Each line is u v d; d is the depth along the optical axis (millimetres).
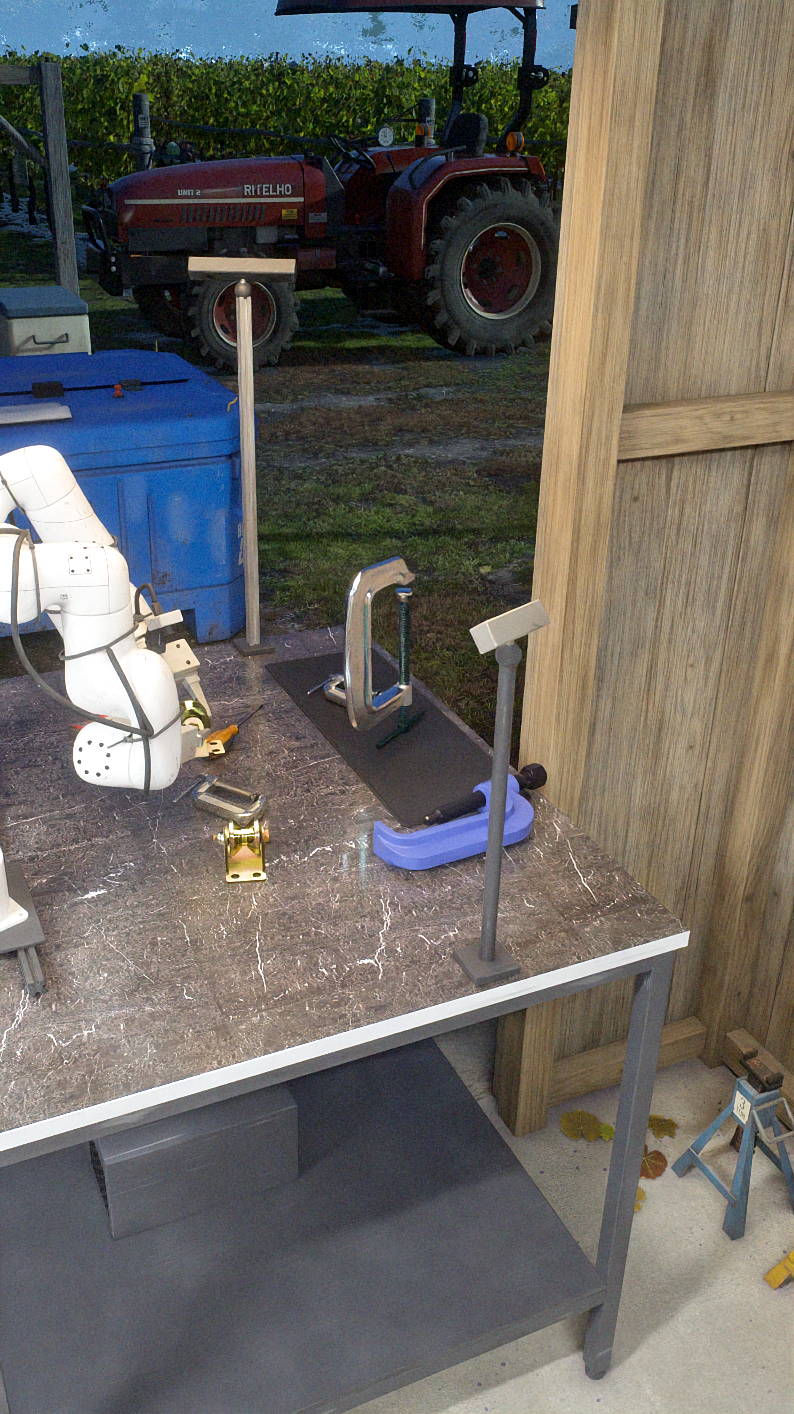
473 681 4145
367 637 1821
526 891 1613
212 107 16974
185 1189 1887
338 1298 1791
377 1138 2063
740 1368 1950
